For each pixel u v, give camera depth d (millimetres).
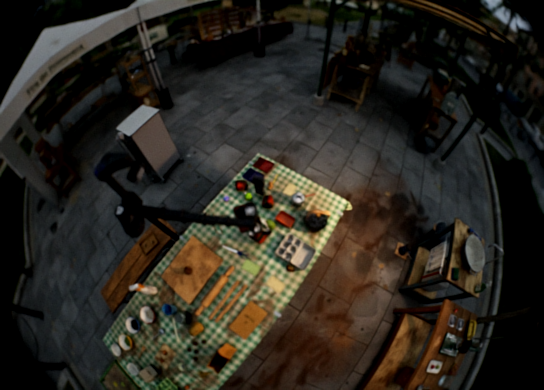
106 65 2868
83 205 1998
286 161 2447
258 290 1000
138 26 1707
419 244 1680
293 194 1259
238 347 808
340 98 3366
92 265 1547
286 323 1454
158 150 1962
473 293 812
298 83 3635
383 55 3118
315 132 2767
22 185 2013
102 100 3171
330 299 1571
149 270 1640
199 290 965
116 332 725
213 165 2402
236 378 1127
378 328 1372
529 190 1470
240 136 2695
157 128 1814
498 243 1594
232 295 977
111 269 1573
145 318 817
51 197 1747
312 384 1099
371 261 1759
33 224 1629
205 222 819
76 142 2886
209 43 3554
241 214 882
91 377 658
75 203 2005
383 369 963
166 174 2321
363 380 1070
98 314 1230
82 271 1469
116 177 2295
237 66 4189
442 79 2679
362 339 1328
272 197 1273
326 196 1342
